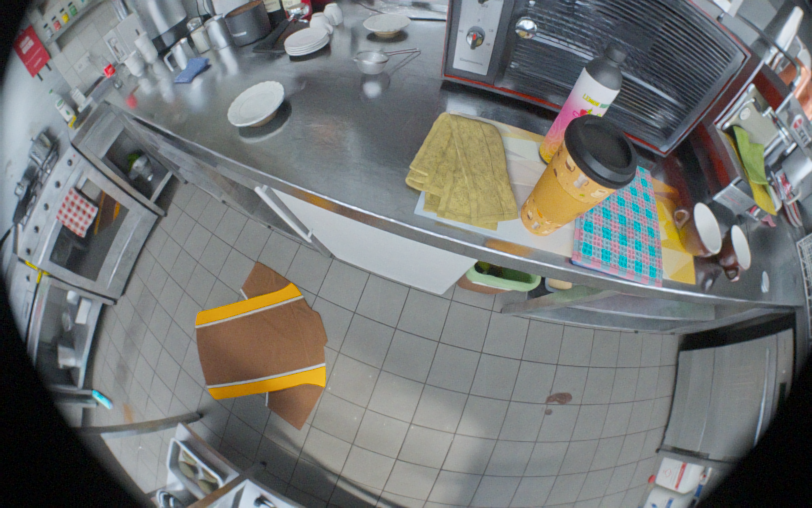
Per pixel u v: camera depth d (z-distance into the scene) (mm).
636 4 213
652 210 313
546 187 239
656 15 207
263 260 1110
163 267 991
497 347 933
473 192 302
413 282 958
